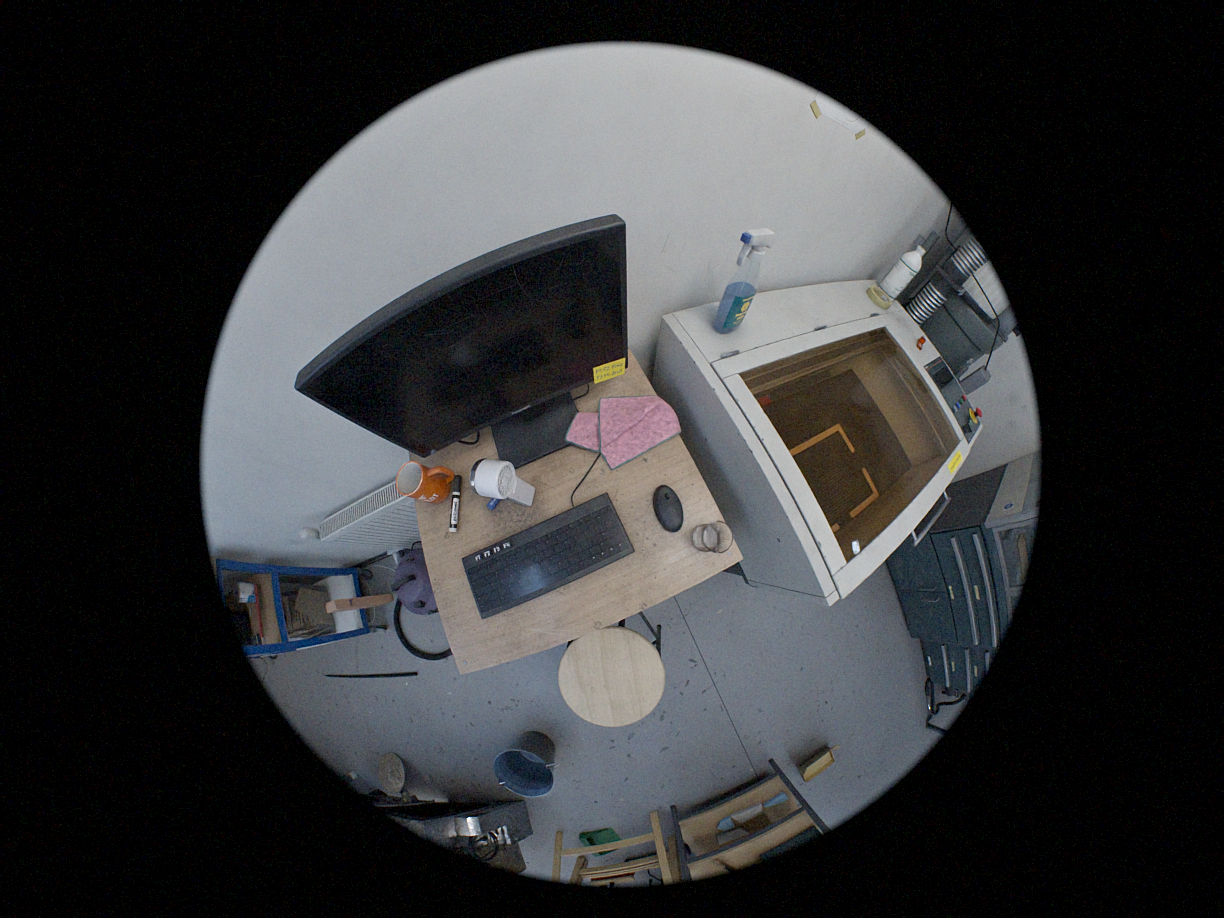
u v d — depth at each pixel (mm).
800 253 564
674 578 499
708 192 359
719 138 259
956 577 750
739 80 154
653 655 650
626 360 502
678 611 1264
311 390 222
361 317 310
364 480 674
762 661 1158
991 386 704
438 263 313
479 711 1075
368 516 680
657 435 590
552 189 288
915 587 1027
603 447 568
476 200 258
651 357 798
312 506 617
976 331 519
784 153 286
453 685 1117
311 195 115
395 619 1193
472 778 907
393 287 304
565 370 452
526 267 256
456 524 528
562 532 515
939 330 695
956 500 921
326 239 178
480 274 239
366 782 736
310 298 225
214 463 239
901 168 263
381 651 1148
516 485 462
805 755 924
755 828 656
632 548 505
